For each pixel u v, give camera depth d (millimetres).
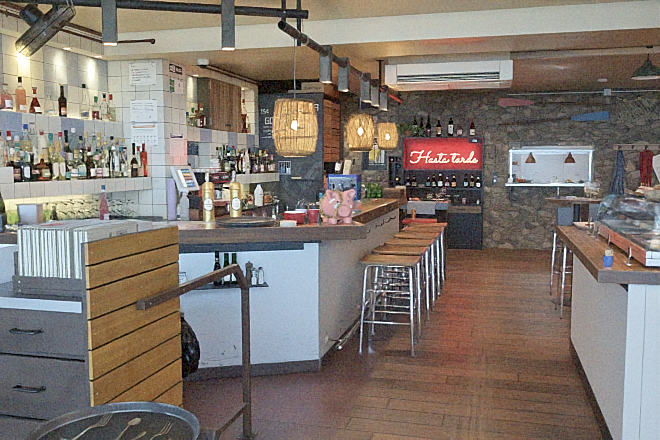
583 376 3951
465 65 6193
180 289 2482
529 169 13594
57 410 2066
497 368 4307
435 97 10397
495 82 6293
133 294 2223
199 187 6840
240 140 8164
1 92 4809
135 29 5601
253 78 8491
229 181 7201
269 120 8783
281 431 3302
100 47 5746
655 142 9619
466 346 4823
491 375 4165
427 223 7430
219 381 4060
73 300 2017
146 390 2321
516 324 5476
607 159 9813
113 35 3828
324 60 4783
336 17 5151
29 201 5123
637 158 9703
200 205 6235
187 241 3882
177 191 6277
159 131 6020
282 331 4191
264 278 4132
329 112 8948
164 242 2423
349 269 5094
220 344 4106
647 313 2703
